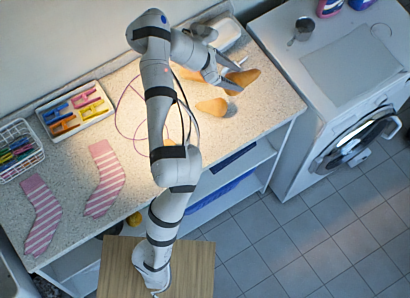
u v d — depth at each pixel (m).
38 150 1.517
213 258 1.633
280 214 2.475
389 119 2.007
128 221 1.924
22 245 1.511
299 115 1.816
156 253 1.228
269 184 2.486
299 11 1.803
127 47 1.645
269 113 1.645
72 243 1.513
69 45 1.481
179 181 0.964
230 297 2.352
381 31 1.777
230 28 1.668
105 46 1.578
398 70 1.721
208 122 1.635
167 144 1.535
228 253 2.416
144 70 0.962
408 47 1.757
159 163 0.938
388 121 2.041
